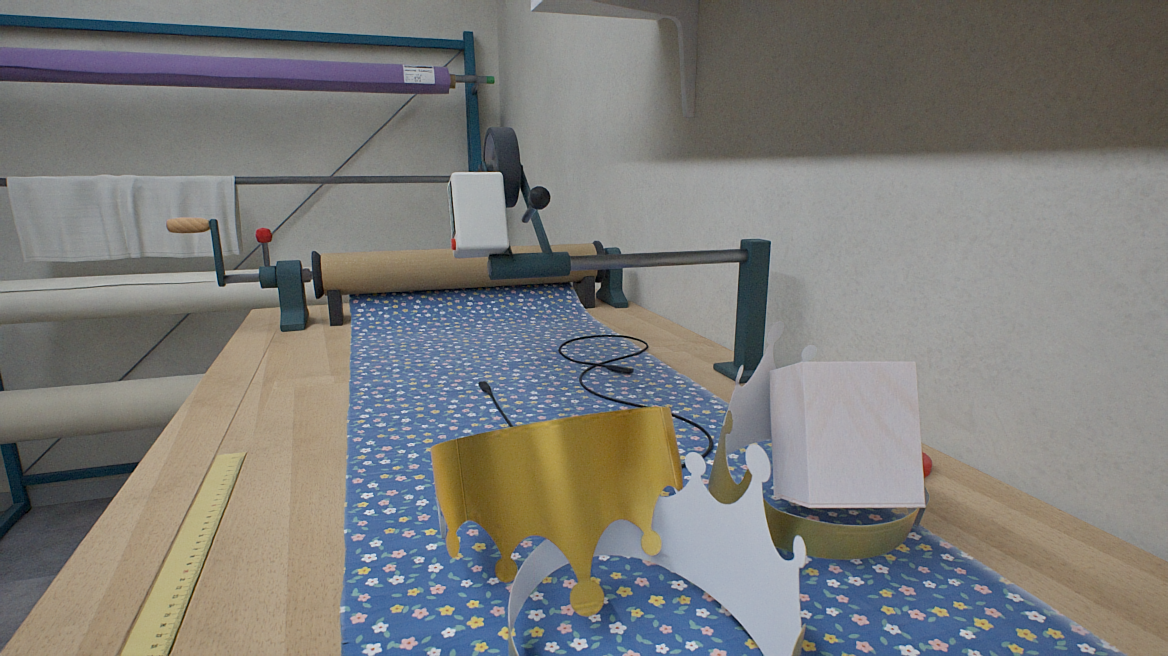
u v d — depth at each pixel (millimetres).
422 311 1232
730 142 1014
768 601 367
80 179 1989
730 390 850
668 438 451
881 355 748
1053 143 546
